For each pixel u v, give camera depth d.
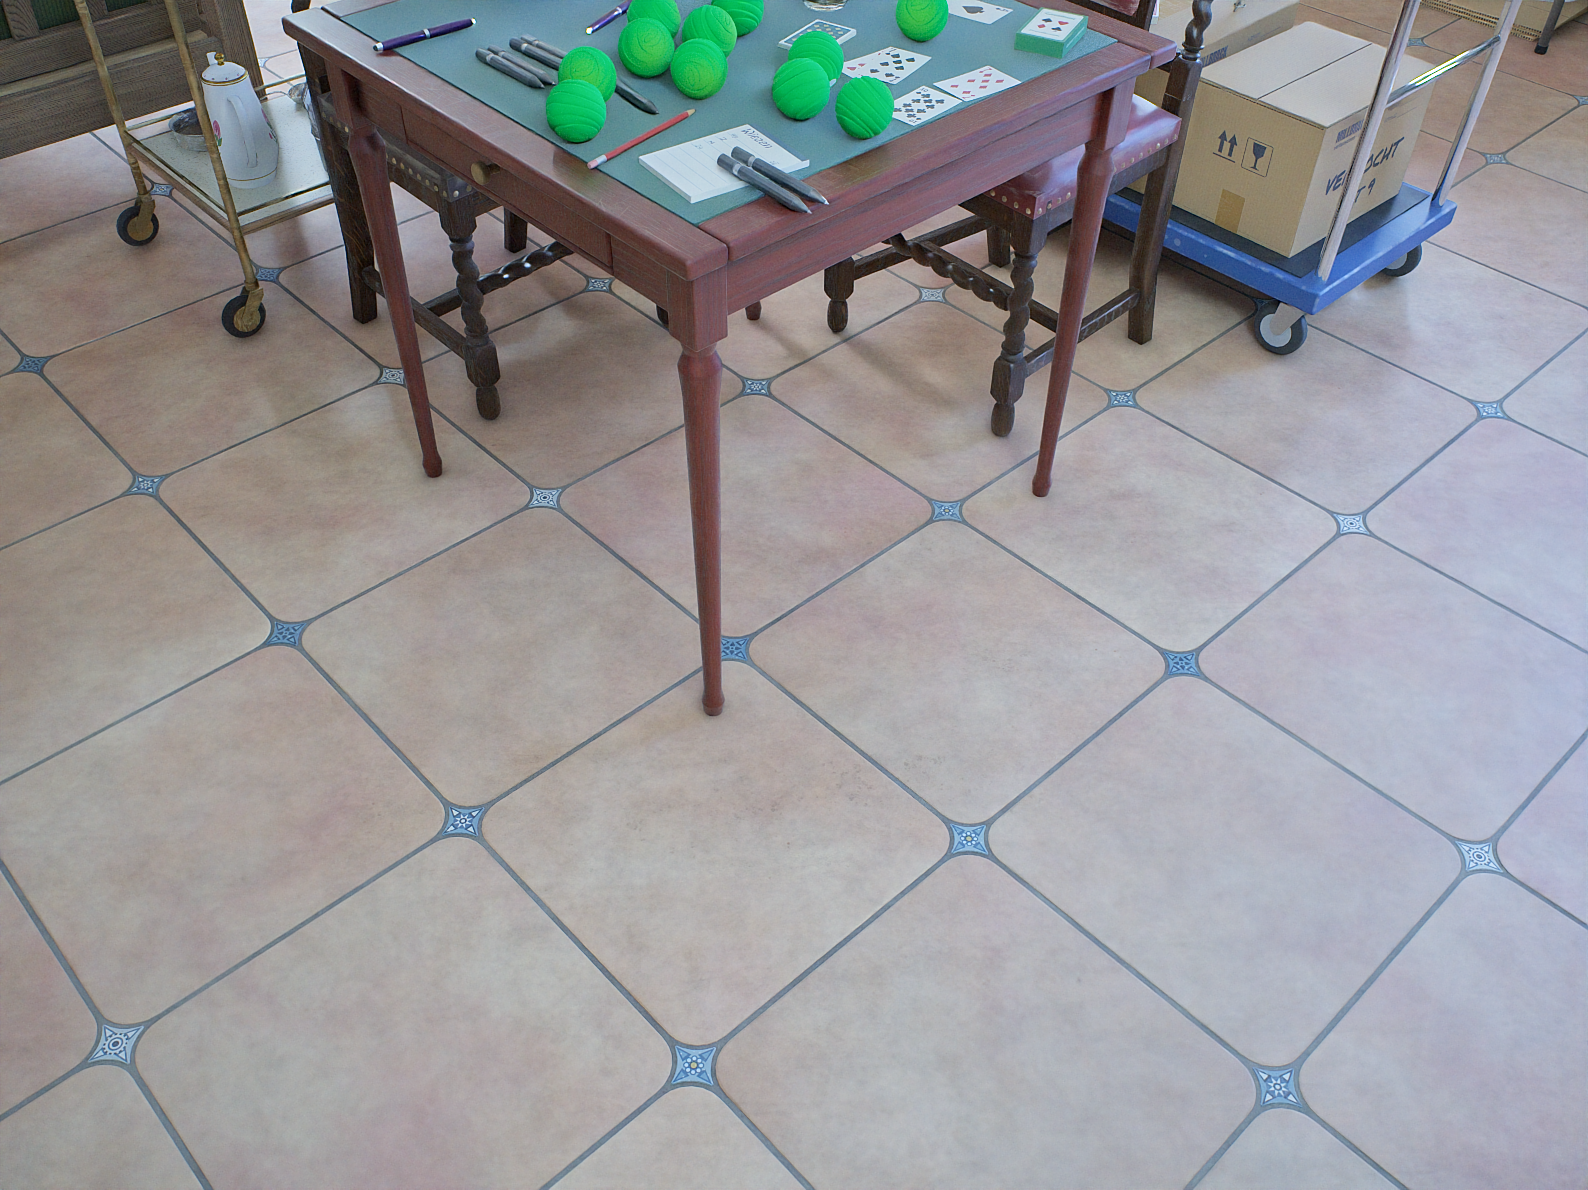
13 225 2.826
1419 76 2.459
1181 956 1.656
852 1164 1.470
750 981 1.623
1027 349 2.565
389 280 2.017
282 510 2.208
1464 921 1.697
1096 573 2.133
